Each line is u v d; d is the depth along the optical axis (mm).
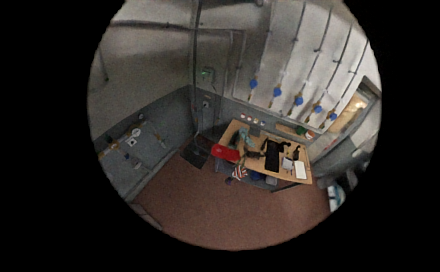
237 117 1221
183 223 515
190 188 958
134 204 386
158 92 811
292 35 579
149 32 470
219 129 1496
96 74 208
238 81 977
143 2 279
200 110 1447
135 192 532
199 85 1205
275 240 403
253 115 1112
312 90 714
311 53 580
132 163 542
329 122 753
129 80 474
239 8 606
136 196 525
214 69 1010
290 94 826
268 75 829
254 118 1127
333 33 406
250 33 701
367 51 279
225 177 1232
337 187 775
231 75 973
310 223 497
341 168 910
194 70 1018
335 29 380
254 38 712
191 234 420
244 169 1251
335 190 756
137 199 500
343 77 516
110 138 318
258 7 554
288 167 708
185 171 1154
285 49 661
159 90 816
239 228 590
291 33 574
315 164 1424
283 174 668
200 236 426
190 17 753
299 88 763
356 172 621
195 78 1092
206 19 746
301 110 848
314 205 749
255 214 770
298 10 448
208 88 1171
